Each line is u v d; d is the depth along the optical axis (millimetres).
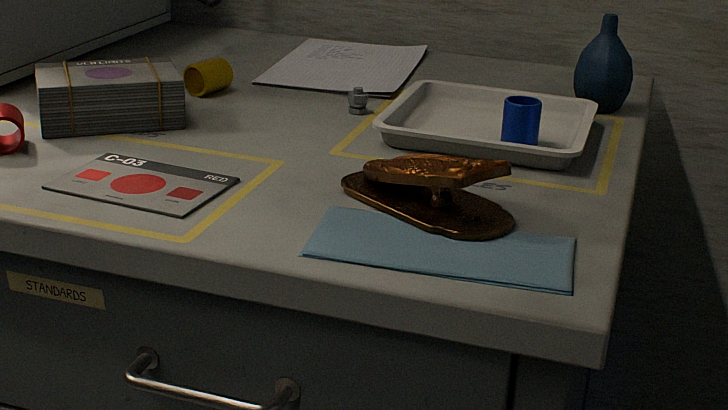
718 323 1225
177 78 860
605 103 961
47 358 738
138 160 787
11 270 717
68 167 775
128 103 847
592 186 783
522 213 725
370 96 991
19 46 966
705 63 1117
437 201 708
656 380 1280
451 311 593
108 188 729
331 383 662
